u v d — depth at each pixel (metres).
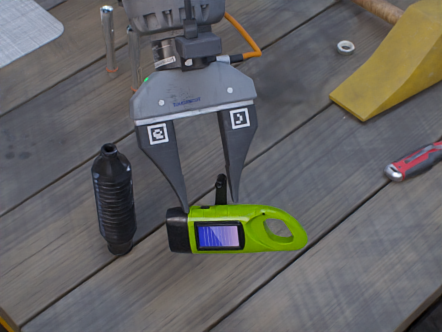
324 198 1.186
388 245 1.134
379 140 1.261
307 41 1.407
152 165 1.220
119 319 1.051
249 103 0.882
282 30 1.425
